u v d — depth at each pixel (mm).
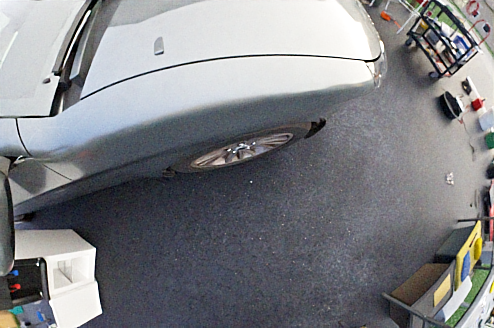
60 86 232
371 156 1084
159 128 309
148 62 269
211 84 302
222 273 910
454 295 564
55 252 550
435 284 536
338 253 926
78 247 773
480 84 1505
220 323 811
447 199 965
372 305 795
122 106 261
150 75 270
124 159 345
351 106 1186
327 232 965
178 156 469
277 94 351
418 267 836
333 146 1105
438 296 493
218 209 1012
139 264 908
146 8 267
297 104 396
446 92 1195
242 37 316
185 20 287
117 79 254
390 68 1320
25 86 167
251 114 372
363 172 1056
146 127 295
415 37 1248
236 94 322
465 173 1017
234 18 313
